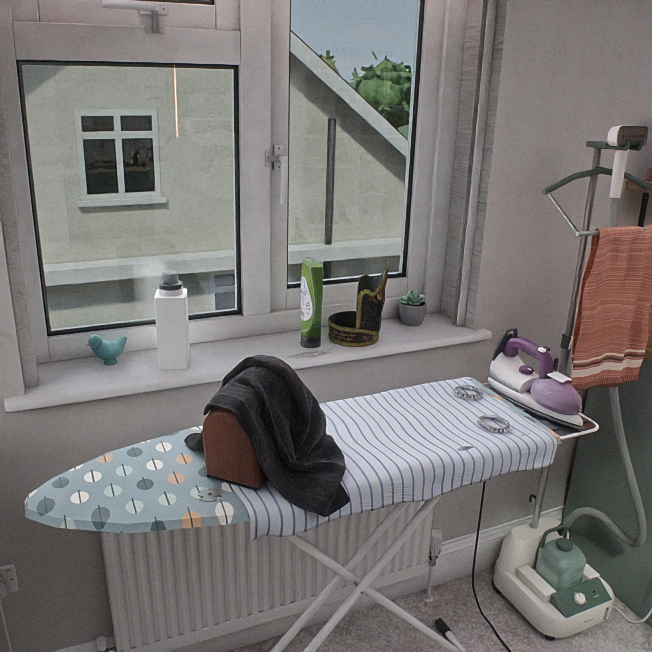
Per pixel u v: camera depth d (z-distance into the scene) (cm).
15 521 157.2
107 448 160.9
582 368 177.9
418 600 219.2
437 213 198.5
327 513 123.5
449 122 189.8
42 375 158.2
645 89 193.5
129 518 116.1
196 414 167.9
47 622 170.1
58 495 120.8
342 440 143.0
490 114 177.1
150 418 163.0
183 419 166.8
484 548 230.2
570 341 194.9
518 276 196.9
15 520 157.1
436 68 184.5
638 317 181.7
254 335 186.9
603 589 206.2
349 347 180.8
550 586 205.6
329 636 203.6
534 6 168.7
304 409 129.1
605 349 179.1
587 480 228.5
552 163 188.1
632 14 182.4
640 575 210.5
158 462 132.7
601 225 204.2
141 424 162.5
